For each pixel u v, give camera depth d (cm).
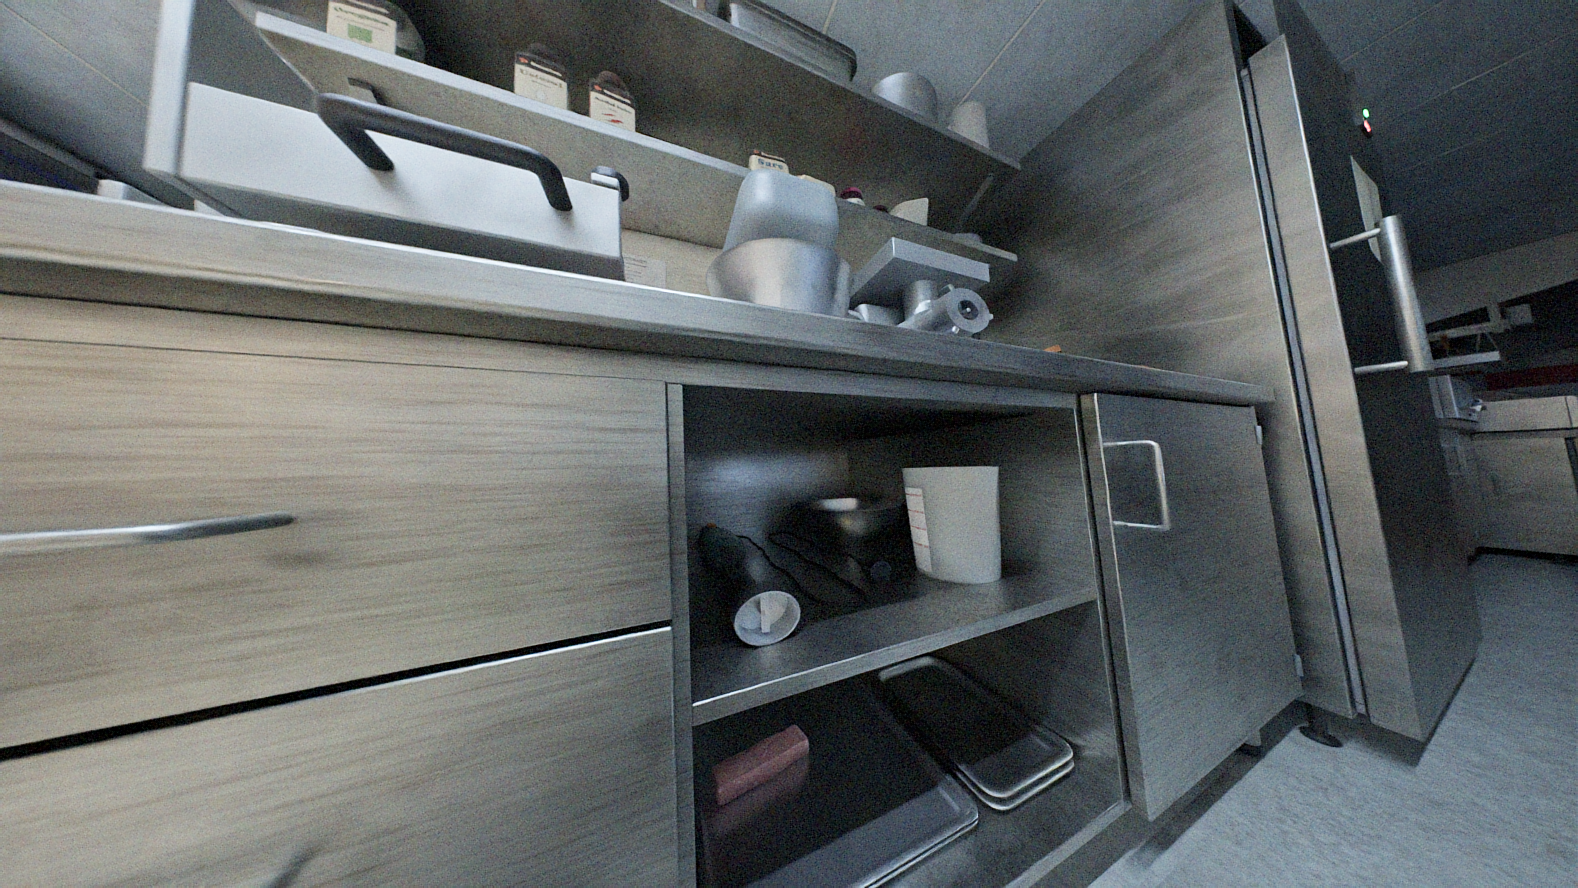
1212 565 49.8
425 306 16.8
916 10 86.8
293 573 15.5
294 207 22.8
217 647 14.5
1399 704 52.5
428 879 16.2
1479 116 119.5
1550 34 96.1
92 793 13.0
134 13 82.4
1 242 12.0
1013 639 52.0
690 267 86.8
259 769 14.6
